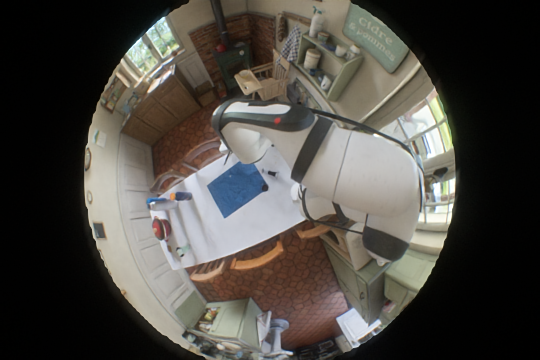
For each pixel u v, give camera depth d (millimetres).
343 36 323
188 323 584
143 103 928
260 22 758
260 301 1305
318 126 128
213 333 542
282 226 761
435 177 224
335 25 287
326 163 123
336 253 1047
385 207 88
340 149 115
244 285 1362
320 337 995
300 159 138
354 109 646
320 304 1249
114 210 602
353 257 648
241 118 174
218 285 1356
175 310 610
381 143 93
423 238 281
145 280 578
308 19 372
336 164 116
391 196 80
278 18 554
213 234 760
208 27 727
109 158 632
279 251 648
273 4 383
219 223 772
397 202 76
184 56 998
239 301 1256
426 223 305
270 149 842
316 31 391
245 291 1341
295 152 142
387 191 82
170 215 784
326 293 1287
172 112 1466
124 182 914
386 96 366
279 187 800
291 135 135
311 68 684
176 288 976
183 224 773
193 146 1696
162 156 1696
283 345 988
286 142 143
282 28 587
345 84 567
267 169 821
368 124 713
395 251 89
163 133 1707
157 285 712
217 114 209
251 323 864
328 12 213
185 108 1577
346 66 401
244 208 785
